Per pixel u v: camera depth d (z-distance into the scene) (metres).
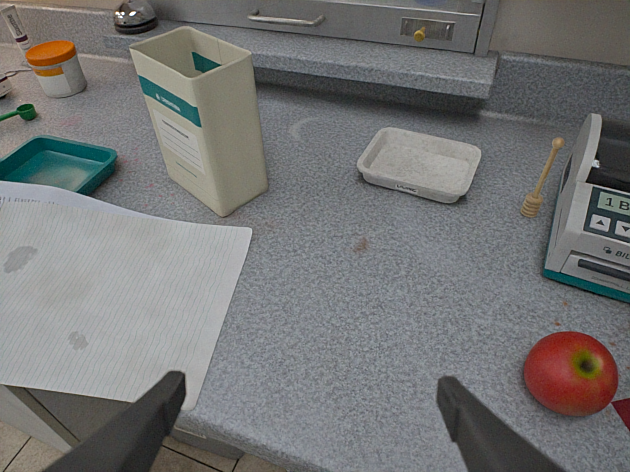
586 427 0.375
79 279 0.516
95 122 0.773
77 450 0.087
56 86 0.827
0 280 0.519
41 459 1.242
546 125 0.707
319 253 0.532
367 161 0.626
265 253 0.535
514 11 0.642
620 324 0.445
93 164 0.678
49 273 0.524
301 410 0.397
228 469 1.207
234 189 0.571
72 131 0.755
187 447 1.253
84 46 0.965
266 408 0.400
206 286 0.501
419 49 0.698
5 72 0.944
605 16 0.605
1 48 1.044
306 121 0.745
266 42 0.742
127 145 0.716
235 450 1.161
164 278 0.511
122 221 0.571
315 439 0.379
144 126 0.756
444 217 0.567
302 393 0.409
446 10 0.657
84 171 0.666
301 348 0.442
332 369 0.425
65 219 0.568
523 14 0.641
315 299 0.484
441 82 0.637
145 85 0.538
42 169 0.675
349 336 0.449
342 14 0.712
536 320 0.453
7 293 0.504
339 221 0.569
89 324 0.470
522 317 0.456
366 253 0.529
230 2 0.768
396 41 0.709
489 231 0.546
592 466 0.353
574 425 0.377
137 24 0.792
